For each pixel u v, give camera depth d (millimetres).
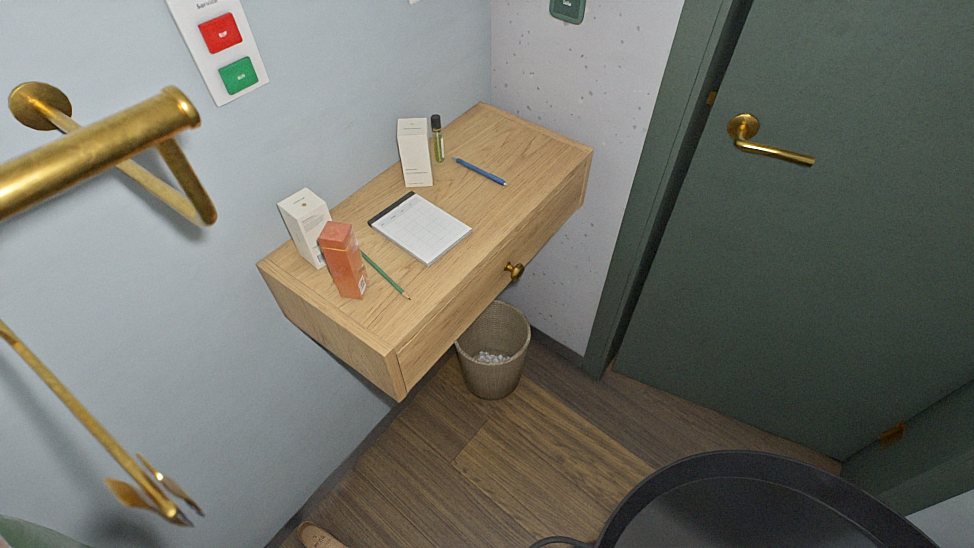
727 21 763
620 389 1616
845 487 635
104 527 824
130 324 690
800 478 656
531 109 1097
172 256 692
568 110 1039
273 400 1020
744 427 1540
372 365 773
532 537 1345
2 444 631
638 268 1202
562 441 1508
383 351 710
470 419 1550
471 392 1596
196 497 971
